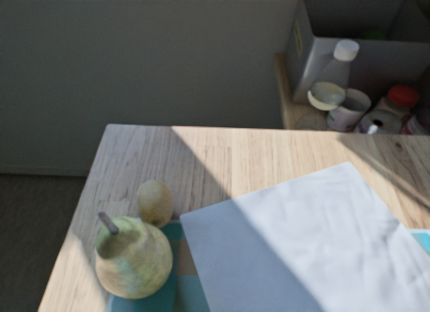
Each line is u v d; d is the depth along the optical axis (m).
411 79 0.575
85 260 0.282
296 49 0.635
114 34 0.774
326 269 0.277
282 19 0.720
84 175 1.398
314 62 0.559
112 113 1.033
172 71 0.868
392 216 0.313
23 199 1.326
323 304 0.258
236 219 0.308
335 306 0.258
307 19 0.559
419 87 0.624
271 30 0.746
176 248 0.290
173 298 0.261
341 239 0.296
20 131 1.143
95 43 0.799
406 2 0.632
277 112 0.994
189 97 0.953
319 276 0.273
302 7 0.606
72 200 1.325
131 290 0.211
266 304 0.258
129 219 0.200
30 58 0.850
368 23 0.685
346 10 0.664
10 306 1.055
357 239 0.296
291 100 0.654
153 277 0.215
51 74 0.896
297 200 0.324
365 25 0.690
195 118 1.037
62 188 1.364
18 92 0.966
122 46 0.803
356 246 0.291
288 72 0.703
